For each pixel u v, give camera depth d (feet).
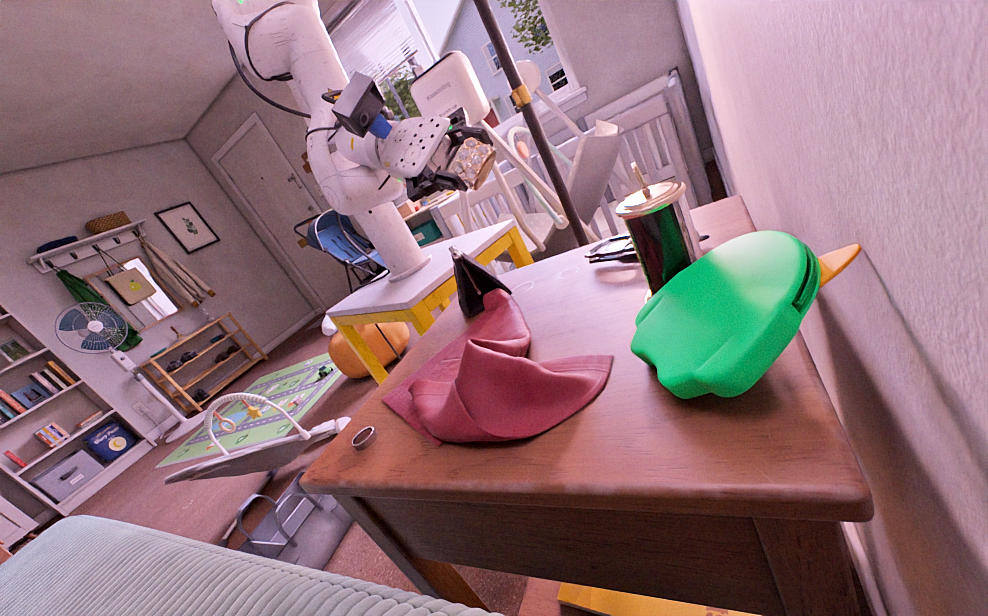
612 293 1.356
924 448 0.627
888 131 0.456
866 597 1.752
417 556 1.415
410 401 1.382
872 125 0.493
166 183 13.402
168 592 1.013
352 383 7.554
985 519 0.482
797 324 0.653
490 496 0.882
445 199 10.145
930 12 0.326
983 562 0.522
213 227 14.313
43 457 9.215
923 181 0.410
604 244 1.633
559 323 1.356
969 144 0.323
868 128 0.507
